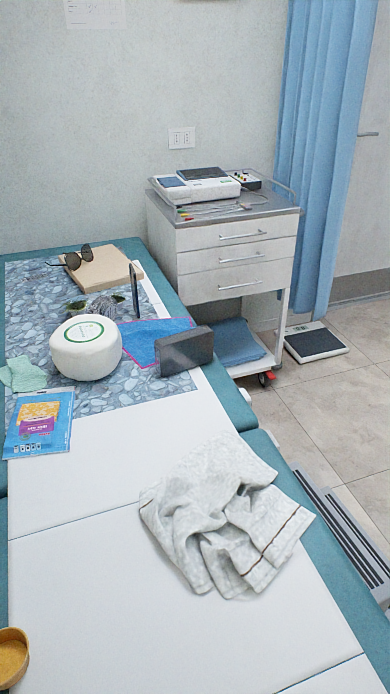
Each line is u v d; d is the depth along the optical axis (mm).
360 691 617
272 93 1897
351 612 701
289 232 1731
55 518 838
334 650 658
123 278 1589
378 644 665
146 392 1127
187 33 1670
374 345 2500
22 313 1443
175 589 731
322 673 635
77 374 1132
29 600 717
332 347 2414
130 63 1661
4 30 1487
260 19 1727
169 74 1725
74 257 1625
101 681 628
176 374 1185
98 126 1741
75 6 1514
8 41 1506
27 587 734
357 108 1573
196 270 1683
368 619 693
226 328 2248
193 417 1055
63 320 1408
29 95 1610
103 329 1162
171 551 756
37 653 656
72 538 805
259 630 680
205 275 1709
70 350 1097
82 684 625
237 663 645
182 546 733
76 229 1932
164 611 703
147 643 667
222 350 2164
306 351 2384
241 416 1058
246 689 620
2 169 1710
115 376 1179
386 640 669
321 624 687
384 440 1923
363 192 2477
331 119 1633
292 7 1655
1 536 809
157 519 783
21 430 998
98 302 1302
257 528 776
